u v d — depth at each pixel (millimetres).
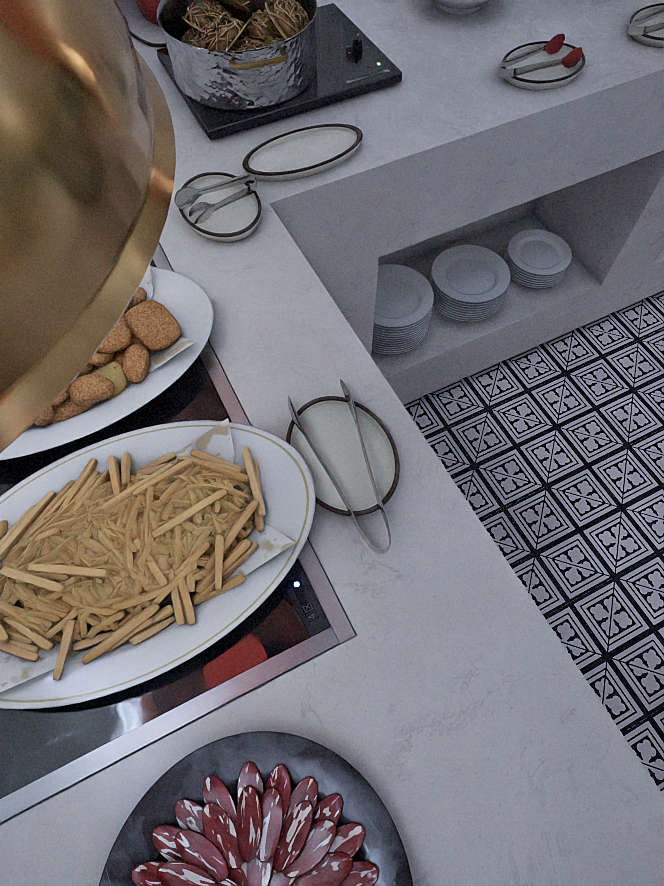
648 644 1454
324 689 576
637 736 1355
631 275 1759
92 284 146
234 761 528
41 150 124
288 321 807
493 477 1681
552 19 1189
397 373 1577
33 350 135
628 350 1901
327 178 954
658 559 1560
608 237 1622
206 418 731
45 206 126
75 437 685
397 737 555
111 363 734
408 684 578
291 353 780
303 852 496
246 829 504
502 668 585
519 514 1625
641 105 1154
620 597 1511
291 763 527
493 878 502
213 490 629
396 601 618
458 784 536
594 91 1066
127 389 727
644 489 1659
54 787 537
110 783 539
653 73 1096
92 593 575
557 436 1746
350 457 694
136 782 539
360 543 649
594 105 1092
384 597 620
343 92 1042
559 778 538
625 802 529
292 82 1000
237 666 587
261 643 598
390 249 1153
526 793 532
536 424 1767
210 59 937
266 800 513
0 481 690
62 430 694
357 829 500
